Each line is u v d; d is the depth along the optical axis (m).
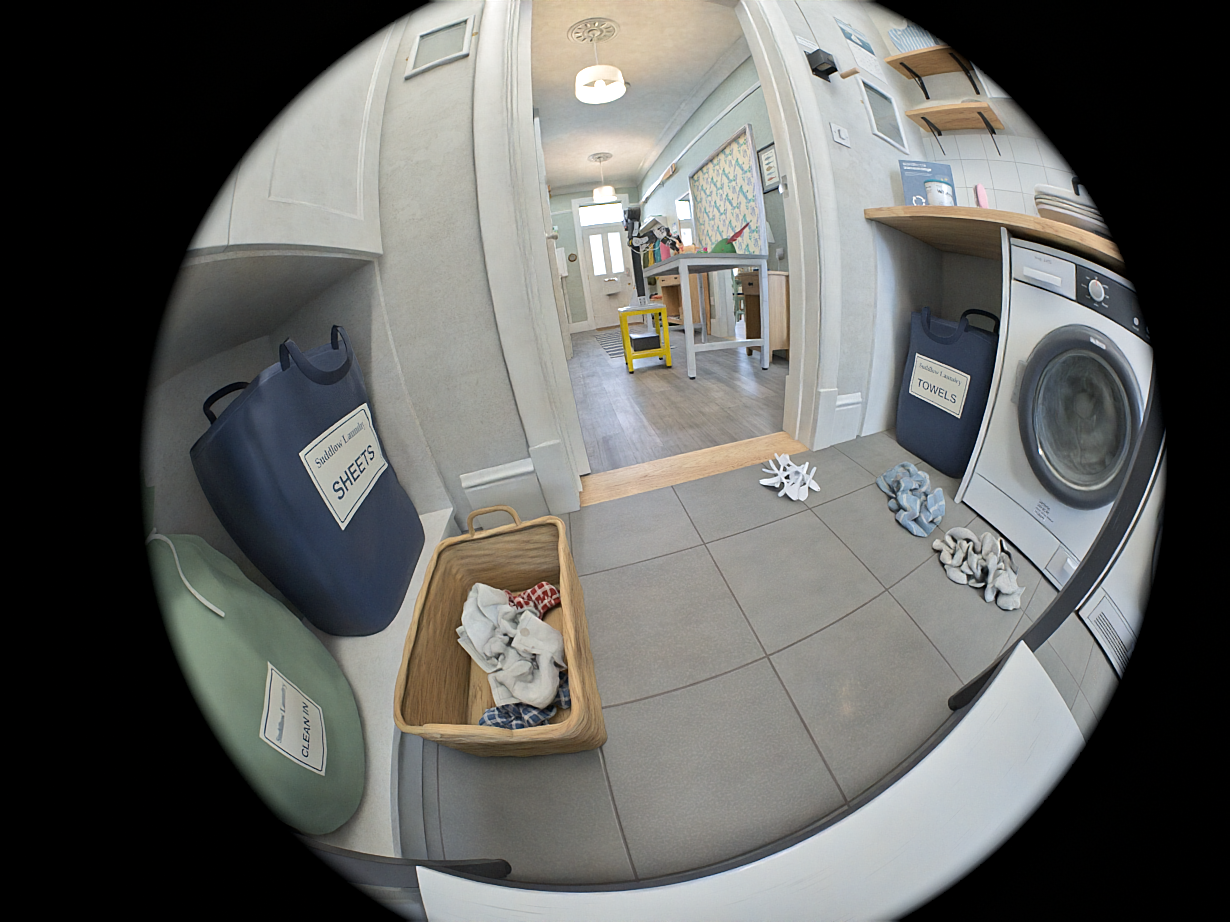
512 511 0.581
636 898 0.077
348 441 0.418
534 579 0.664
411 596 0.523
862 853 0.072
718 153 1.578
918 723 0.281
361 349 0.525
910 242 0.739
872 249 0.757
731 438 1.228
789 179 0.667
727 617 0.581
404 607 0.495
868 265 0.787
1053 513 0.334
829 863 0.077
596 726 0.342
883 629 0.470
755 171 1.308
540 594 0.598
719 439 1.231
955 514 0.669
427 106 0.255
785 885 0.069
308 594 0.316
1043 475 0.353
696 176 2.037
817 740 0.331
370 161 0.261
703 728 0.394
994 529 0.566
